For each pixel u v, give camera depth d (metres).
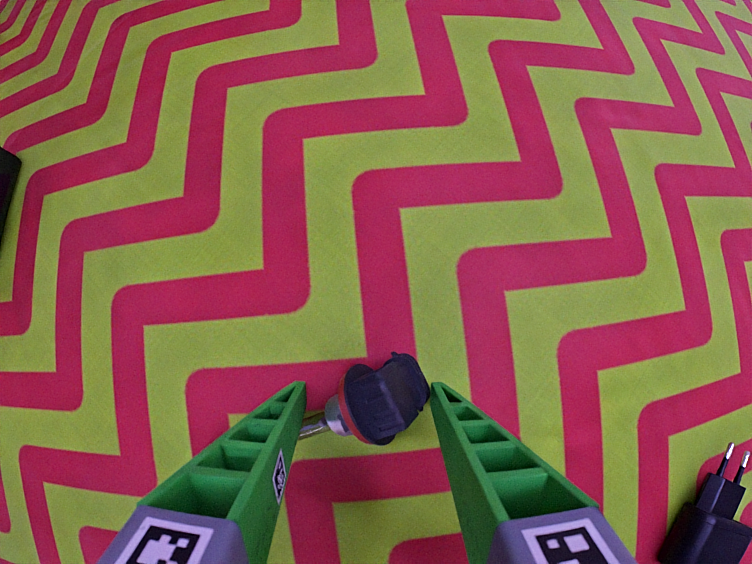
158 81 0.185
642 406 0.150
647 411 0.150
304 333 0.159
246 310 0.161
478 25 0.189
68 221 0.170
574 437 0.149
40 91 0.190
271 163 0.173
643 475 0.144
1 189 0.161
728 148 0.176
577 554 0.051
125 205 0.171
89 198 0.172
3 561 0.133
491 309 0.160
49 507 0.142
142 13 0.198
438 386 0.142
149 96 0.183
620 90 0.181
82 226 0.169
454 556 0.140
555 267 0.163
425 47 0.185
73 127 0.182
